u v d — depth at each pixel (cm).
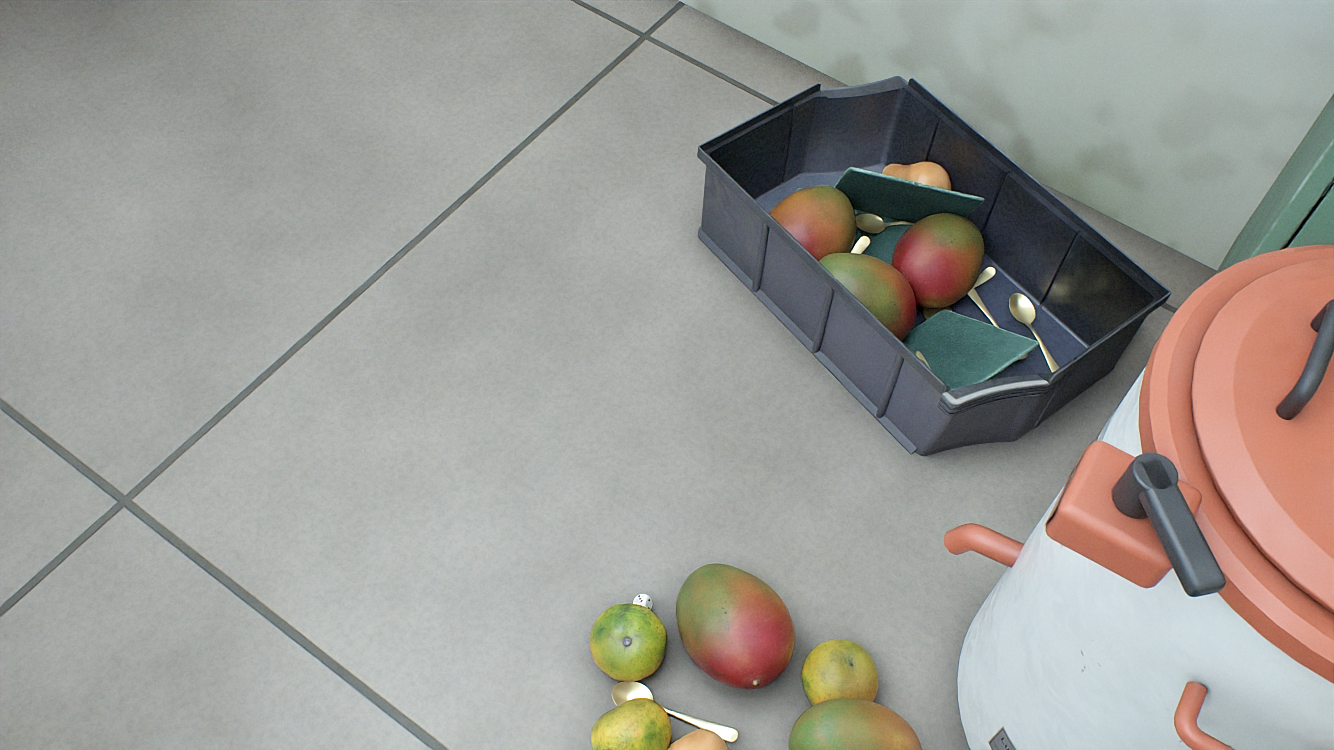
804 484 139.7
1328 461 73.3
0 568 129.8
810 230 146.5
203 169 163.1
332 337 148.5
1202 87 143.4
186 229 157.1
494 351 148.3
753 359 149.3
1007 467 142.1
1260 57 136.5
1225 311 80.6
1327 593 69.5
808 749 111.4
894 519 137.6
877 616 130.9
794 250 140.4
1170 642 80.3
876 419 145.1
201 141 165.9
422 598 129.9
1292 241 96.6
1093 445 75.3
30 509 133.8
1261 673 74.6
